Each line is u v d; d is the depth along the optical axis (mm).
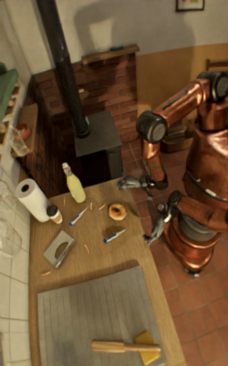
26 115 1188
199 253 1293
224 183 700
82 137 1652
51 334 680
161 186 858
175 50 1859
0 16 1103
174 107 627
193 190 878
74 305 741
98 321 697
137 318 686
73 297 761
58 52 1118
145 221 1895
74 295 762
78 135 1645
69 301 749
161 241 1754
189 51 1892
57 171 1827
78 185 949
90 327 687
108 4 1430
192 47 1864
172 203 760
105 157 1644
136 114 2327
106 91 2011
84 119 1558
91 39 1619
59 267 851
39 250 913
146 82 2072
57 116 2090
